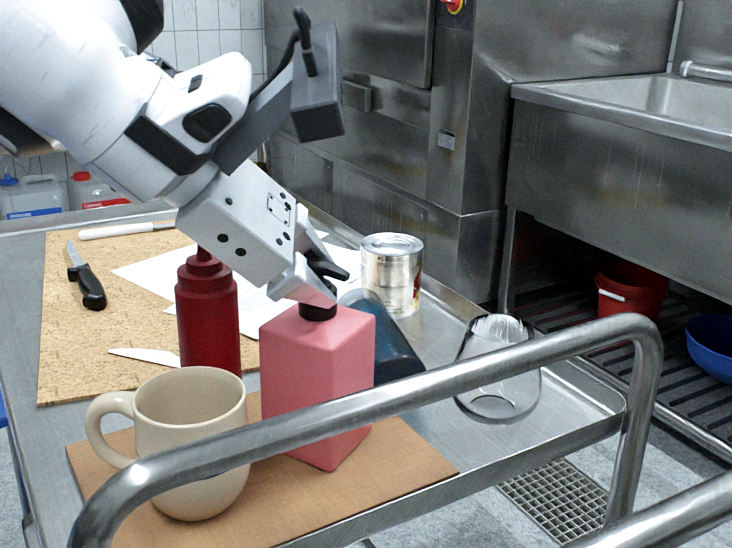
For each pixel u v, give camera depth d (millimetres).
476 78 2209
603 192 2030
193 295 625
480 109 2257
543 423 737
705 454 2041
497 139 2333
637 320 635
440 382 533
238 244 545
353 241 1178
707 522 412
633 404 691
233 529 586
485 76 2223
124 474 433
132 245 1147
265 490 629
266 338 633
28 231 1198
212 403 633
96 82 469
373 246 940
